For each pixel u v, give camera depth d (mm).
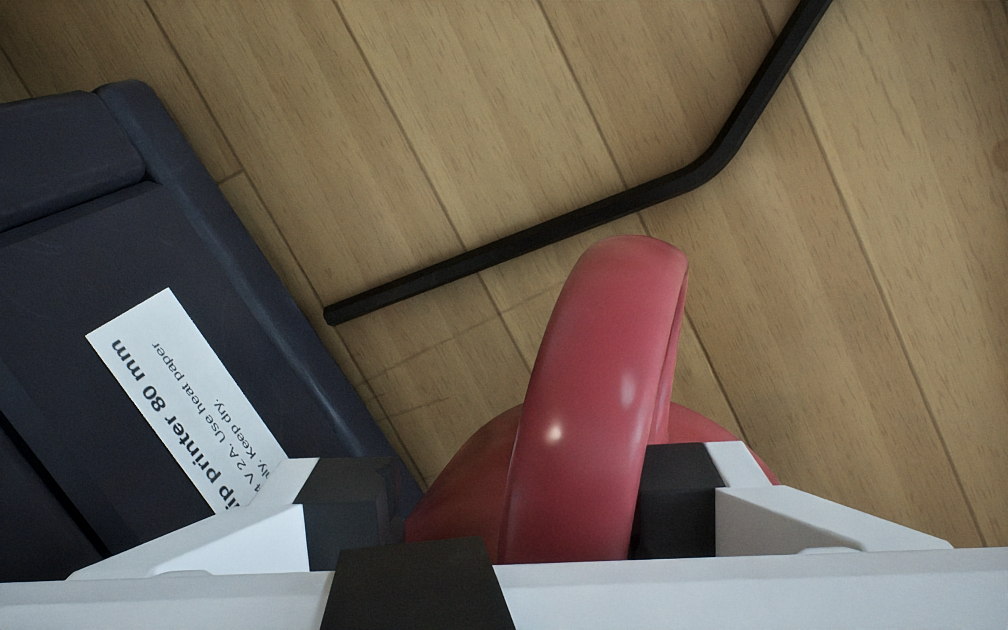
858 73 190
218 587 64
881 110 192
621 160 206
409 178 217
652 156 204
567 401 98
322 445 209
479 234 218
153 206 195
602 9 195
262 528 94
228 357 194
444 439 240
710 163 196
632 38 196
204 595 63
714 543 99
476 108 208
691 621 56
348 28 207
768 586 60
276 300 220
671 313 108
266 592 63
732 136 194
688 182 199
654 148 203
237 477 179
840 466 221
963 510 219
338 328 235
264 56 213
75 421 151
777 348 214
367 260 226
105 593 64
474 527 129
